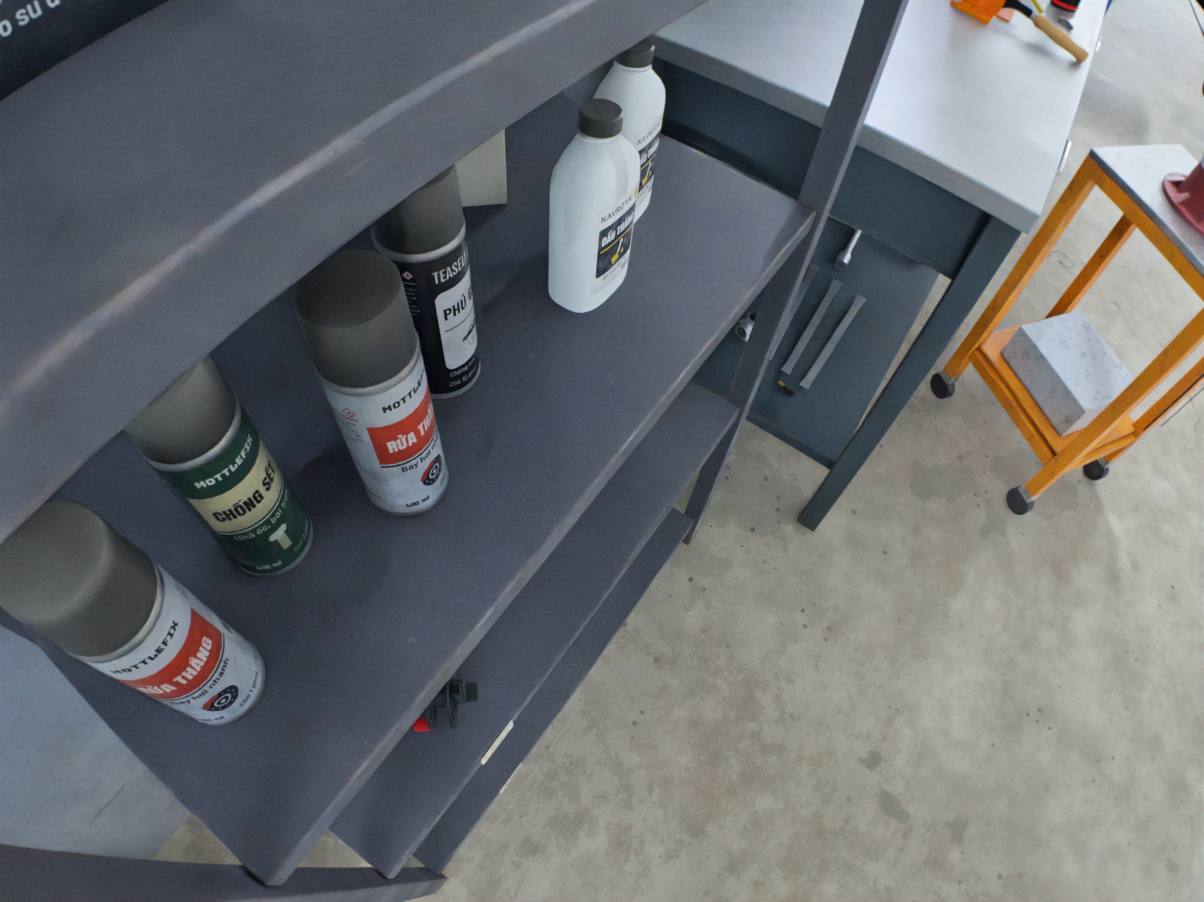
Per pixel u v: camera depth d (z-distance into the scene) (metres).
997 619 1.470
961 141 0.825
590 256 0.581
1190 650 1.455
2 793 0.703
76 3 0.171
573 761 1.274
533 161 0.752
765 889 1.177
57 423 0.131
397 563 0.510
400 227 0.429
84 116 0.163
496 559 0.517
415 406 0.433
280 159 0.154
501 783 1.134
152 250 0.137
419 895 0.964
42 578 0.269
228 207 0.145
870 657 1.411
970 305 0.923
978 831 1.240
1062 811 1.261
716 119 1.000
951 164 0.793
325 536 0.516
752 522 1.550
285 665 0.465
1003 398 1.539
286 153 0.155
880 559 1.526
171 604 0.336
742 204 0.740
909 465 1.658
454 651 0.481
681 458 1.024
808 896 1.173
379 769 0.783
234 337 0.603
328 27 0.188
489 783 1.133
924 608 1.474
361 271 0.368
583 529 0.957
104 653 0.303
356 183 0.171
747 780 1.275
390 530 0.522
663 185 0.746
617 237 0.590
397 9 0.195
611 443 0.574
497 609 0.508
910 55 0.938
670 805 1.245
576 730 1.303
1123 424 1.503
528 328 0.629
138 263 0.135
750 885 1.180
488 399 0.587
